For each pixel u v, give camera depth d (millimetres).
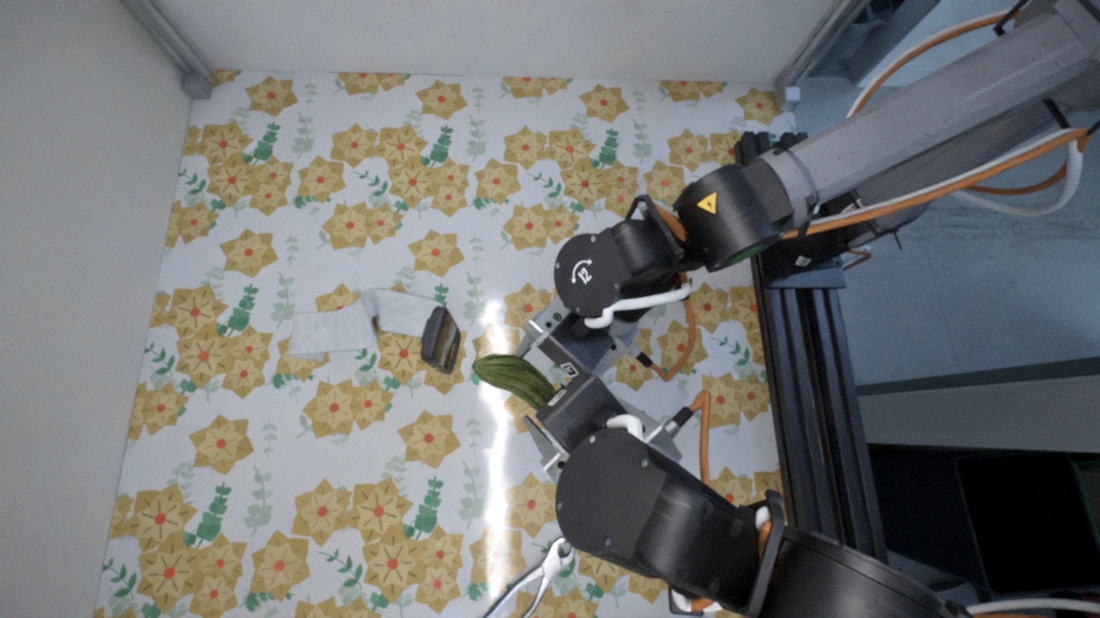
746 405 650
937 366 1560
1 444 446
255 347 630
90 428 540
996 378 1019
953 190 297
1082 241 1716
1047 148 281
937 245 1676
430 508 592
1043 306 1640
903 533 1222
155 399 605
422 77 753
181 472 585
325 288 656
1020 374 970
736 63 746
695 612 236
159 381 611
